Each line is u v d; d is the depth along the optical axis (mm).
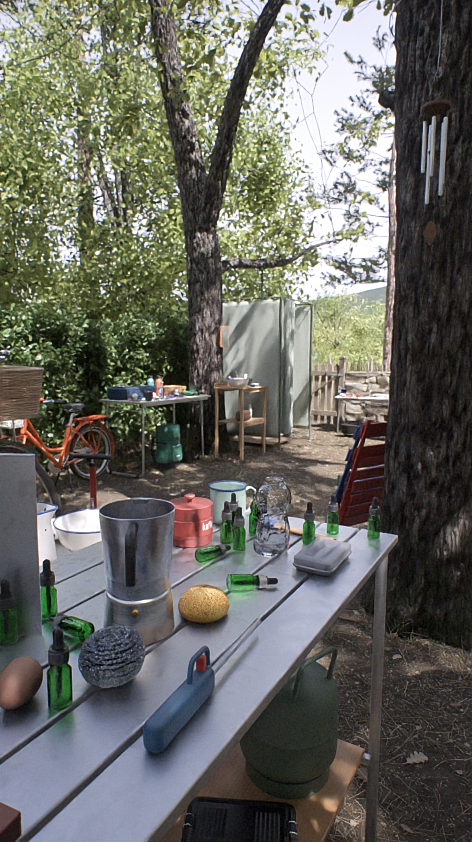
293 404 7251
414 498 2140
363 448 2383
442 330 2050
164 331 6344
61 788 443
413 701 1763
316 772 983
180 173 5837
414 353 2090
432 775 1450
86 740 498
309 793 999
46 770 462
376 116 16518
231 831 881
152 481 4830
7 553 674
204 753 483
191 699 522
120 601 657
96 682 560
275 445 6833
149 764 469
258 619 691
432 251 2025
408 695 1795
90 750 485
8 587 657
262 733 981
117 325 6087
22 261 8213
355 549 997
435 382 2060
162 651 649
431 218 2026
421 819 1312
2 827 383
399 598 2188
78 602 778
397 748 1550
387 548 1008
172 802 429
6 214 7081
